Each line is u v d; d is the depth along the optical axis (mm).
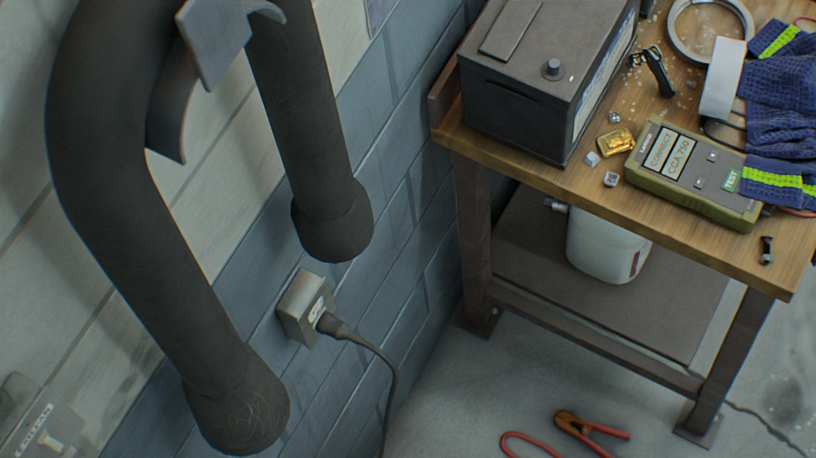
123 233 989
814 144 1838
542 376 2637
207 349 1241
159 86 946
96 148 909
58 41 958
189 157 1239
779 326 2674
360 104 1628
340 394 2138
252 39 1117
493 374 2642
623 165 1873
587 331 2470
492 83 1750
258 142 1382
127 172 941
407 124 1846
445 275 2480
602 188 1856
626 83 1936
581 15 1757
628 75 1942
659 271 2502
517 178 1908
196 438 1589
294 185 1387
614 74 1929
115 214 965
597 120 1909
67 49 892
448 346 2672
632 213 1836
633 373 2635
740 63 1812
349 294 1935
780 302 2698
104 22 884
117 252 1011
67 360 1189
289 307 1649
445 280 2498
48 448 1139
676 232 1821
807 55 1881
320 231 1470
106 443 1350
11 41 906
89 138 903
